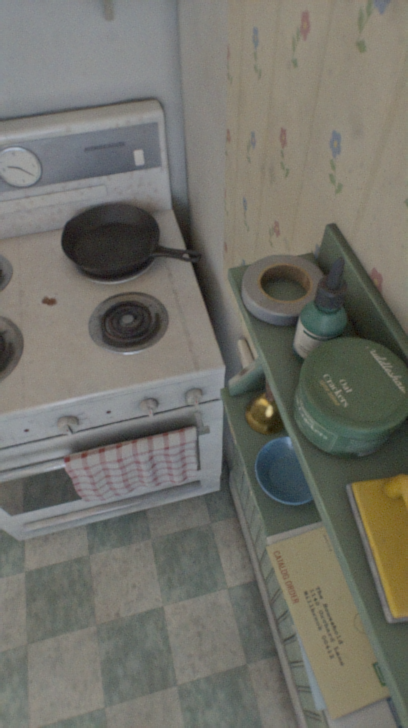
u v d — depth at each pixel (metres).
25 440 1.091
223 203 0.985
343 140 0.447
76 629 1.538
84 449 1.192
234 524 1.722
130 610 1.567
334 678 0.523
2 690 1.447
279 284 0.518
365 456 0.400
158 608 1.569
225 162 0.894
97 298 1.160
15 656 1.498
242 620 1.544
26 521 1.494
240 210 0.862
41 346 1.077
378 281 0.440
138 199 1.303
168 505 1.767
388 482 0.360
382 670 0.321
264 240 0.758
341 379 0.382
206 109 0.956
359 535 0.363
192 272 1.207
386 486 0.361
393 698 0.312
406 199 0.372
